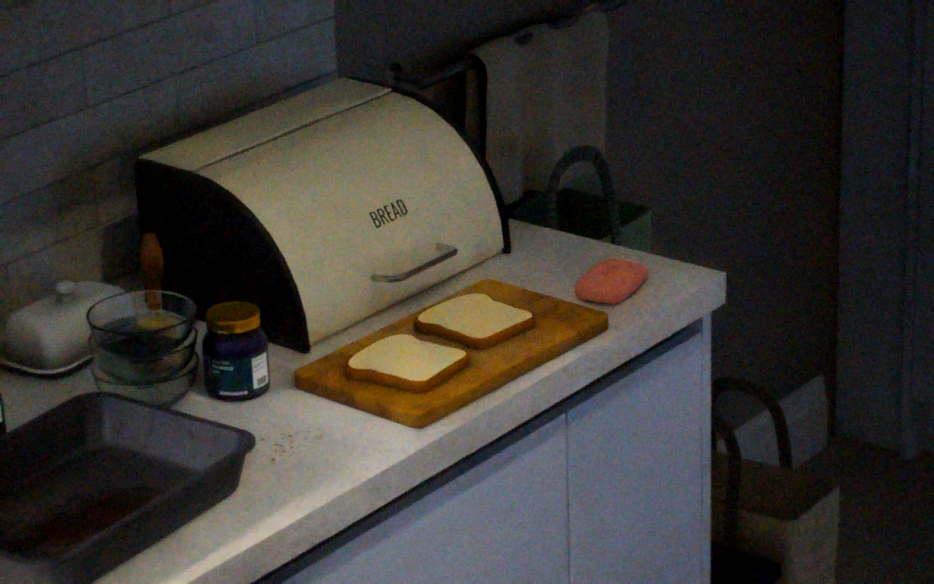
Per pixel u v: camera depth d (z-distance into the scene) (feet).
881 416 15.481
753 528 12.755
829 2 14.597
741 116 14.112
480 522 9.455
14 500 8.684
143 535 8.283
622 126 13.215
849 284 15.318
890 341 15.265
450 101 12.038
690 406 10.456
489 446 9.670
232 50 10.753
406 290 10.133
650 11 13.191
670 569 10.610
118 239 10.461
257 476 8.799
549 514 9.807
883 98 14.754
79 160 10.193
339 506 8.662
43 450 8.862
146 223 10.072
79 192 10.231
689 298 10.144
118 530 8.100
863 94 14.830
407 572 9.163
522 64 12.053
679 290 10.167
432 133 10.459
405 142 10.353
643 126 13.368
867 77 14.777
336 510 8.654
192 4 10.507
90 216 10.307
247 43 10.816
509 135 11.990
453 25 11.933
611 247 10.612
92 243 10.349
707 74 13.747
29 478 8.806
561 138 12.334
